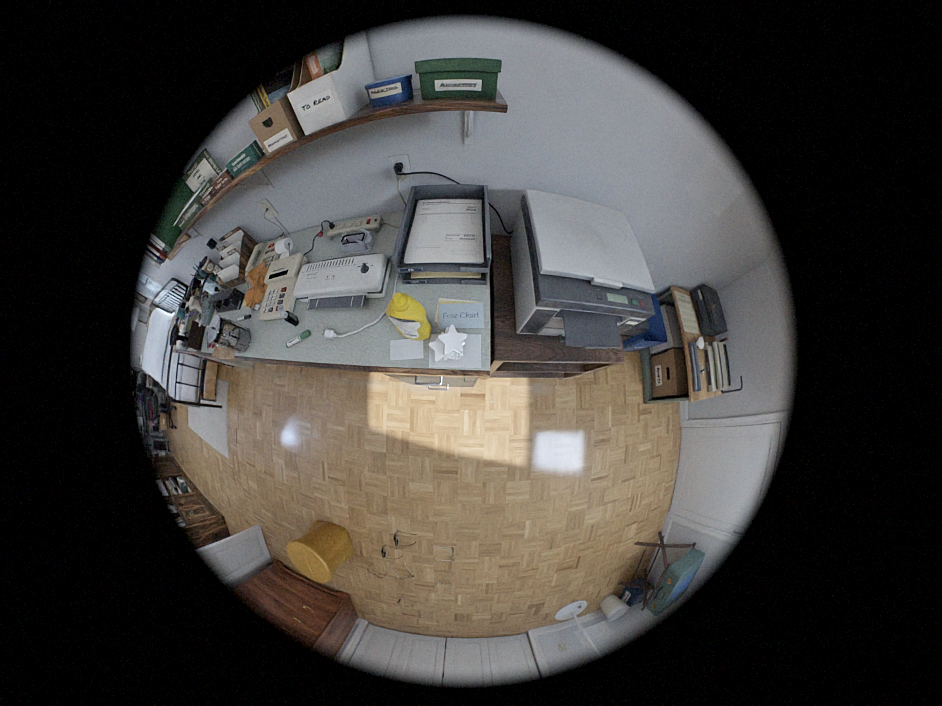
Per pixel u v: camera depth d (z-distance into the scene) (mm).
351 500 1129
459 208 614
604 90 177
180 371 744
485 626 803
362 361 583
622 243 504
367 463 1199
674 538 772
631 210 581
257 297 623
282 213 603
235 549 509
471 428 1261
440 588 954
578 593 873
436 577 986
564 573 962
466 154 495
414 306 459
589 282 497
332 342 596
